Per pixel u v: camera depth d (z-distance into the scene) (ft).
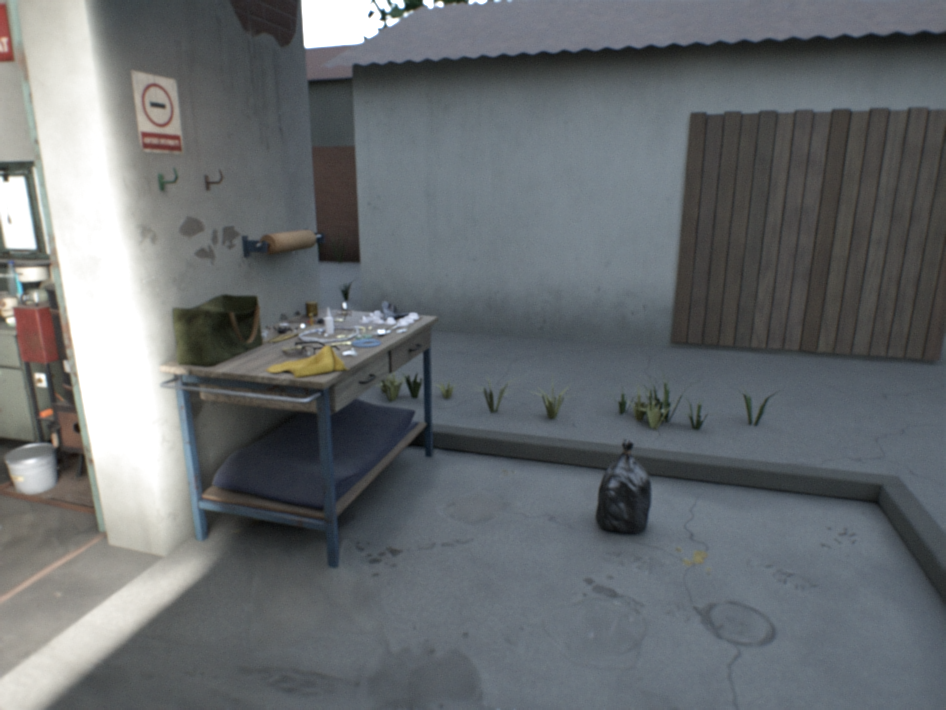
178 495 8.363
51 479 10.006
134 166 7.241
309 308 10.704
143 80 7.250
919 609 7.096
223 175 8.755
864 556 8.152
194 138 8.147
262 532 8.788
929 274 16.495
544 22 20.578
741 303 18.114
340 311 11.215
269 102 9.643
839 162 16.472
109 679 6.104
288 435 9.562
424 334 10.304
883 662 6.299
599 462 10.726
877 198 16.417
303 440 9.570
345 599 7.349
